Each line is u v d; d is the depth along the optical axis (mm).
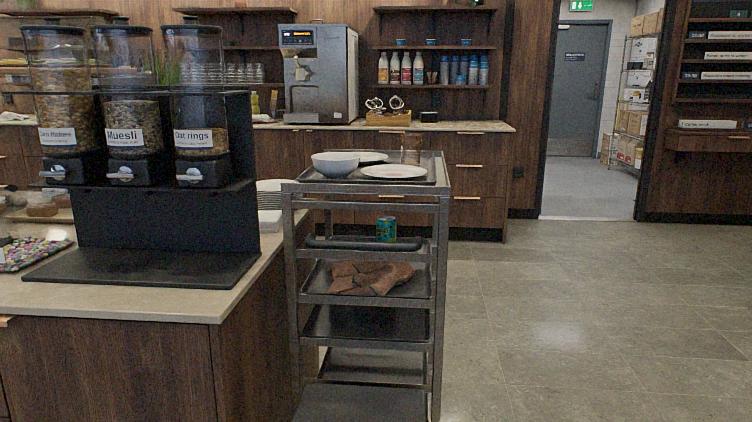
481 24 4305
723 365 2387
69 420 1058
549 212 4954
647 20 6101
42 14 4547
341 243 1167
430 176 1353
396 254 1253
